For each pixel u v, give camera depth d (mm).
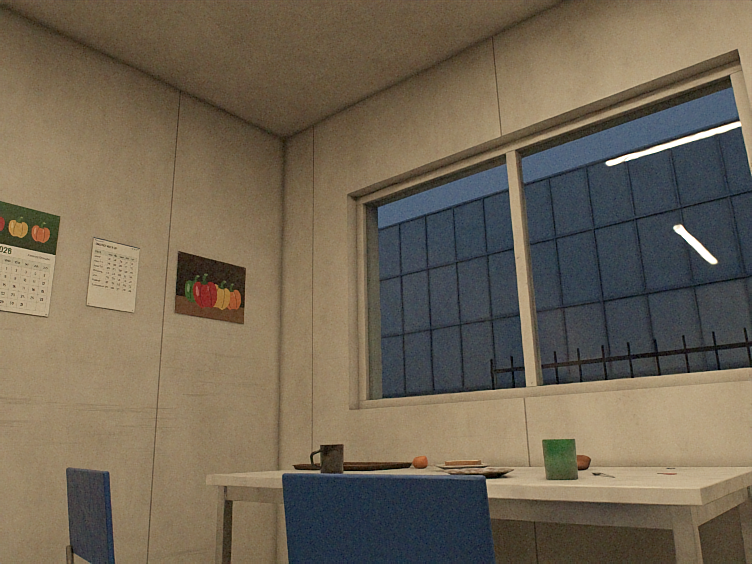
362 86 3024
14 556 2074
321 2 2436
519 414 2247
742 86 2015
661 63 2143
